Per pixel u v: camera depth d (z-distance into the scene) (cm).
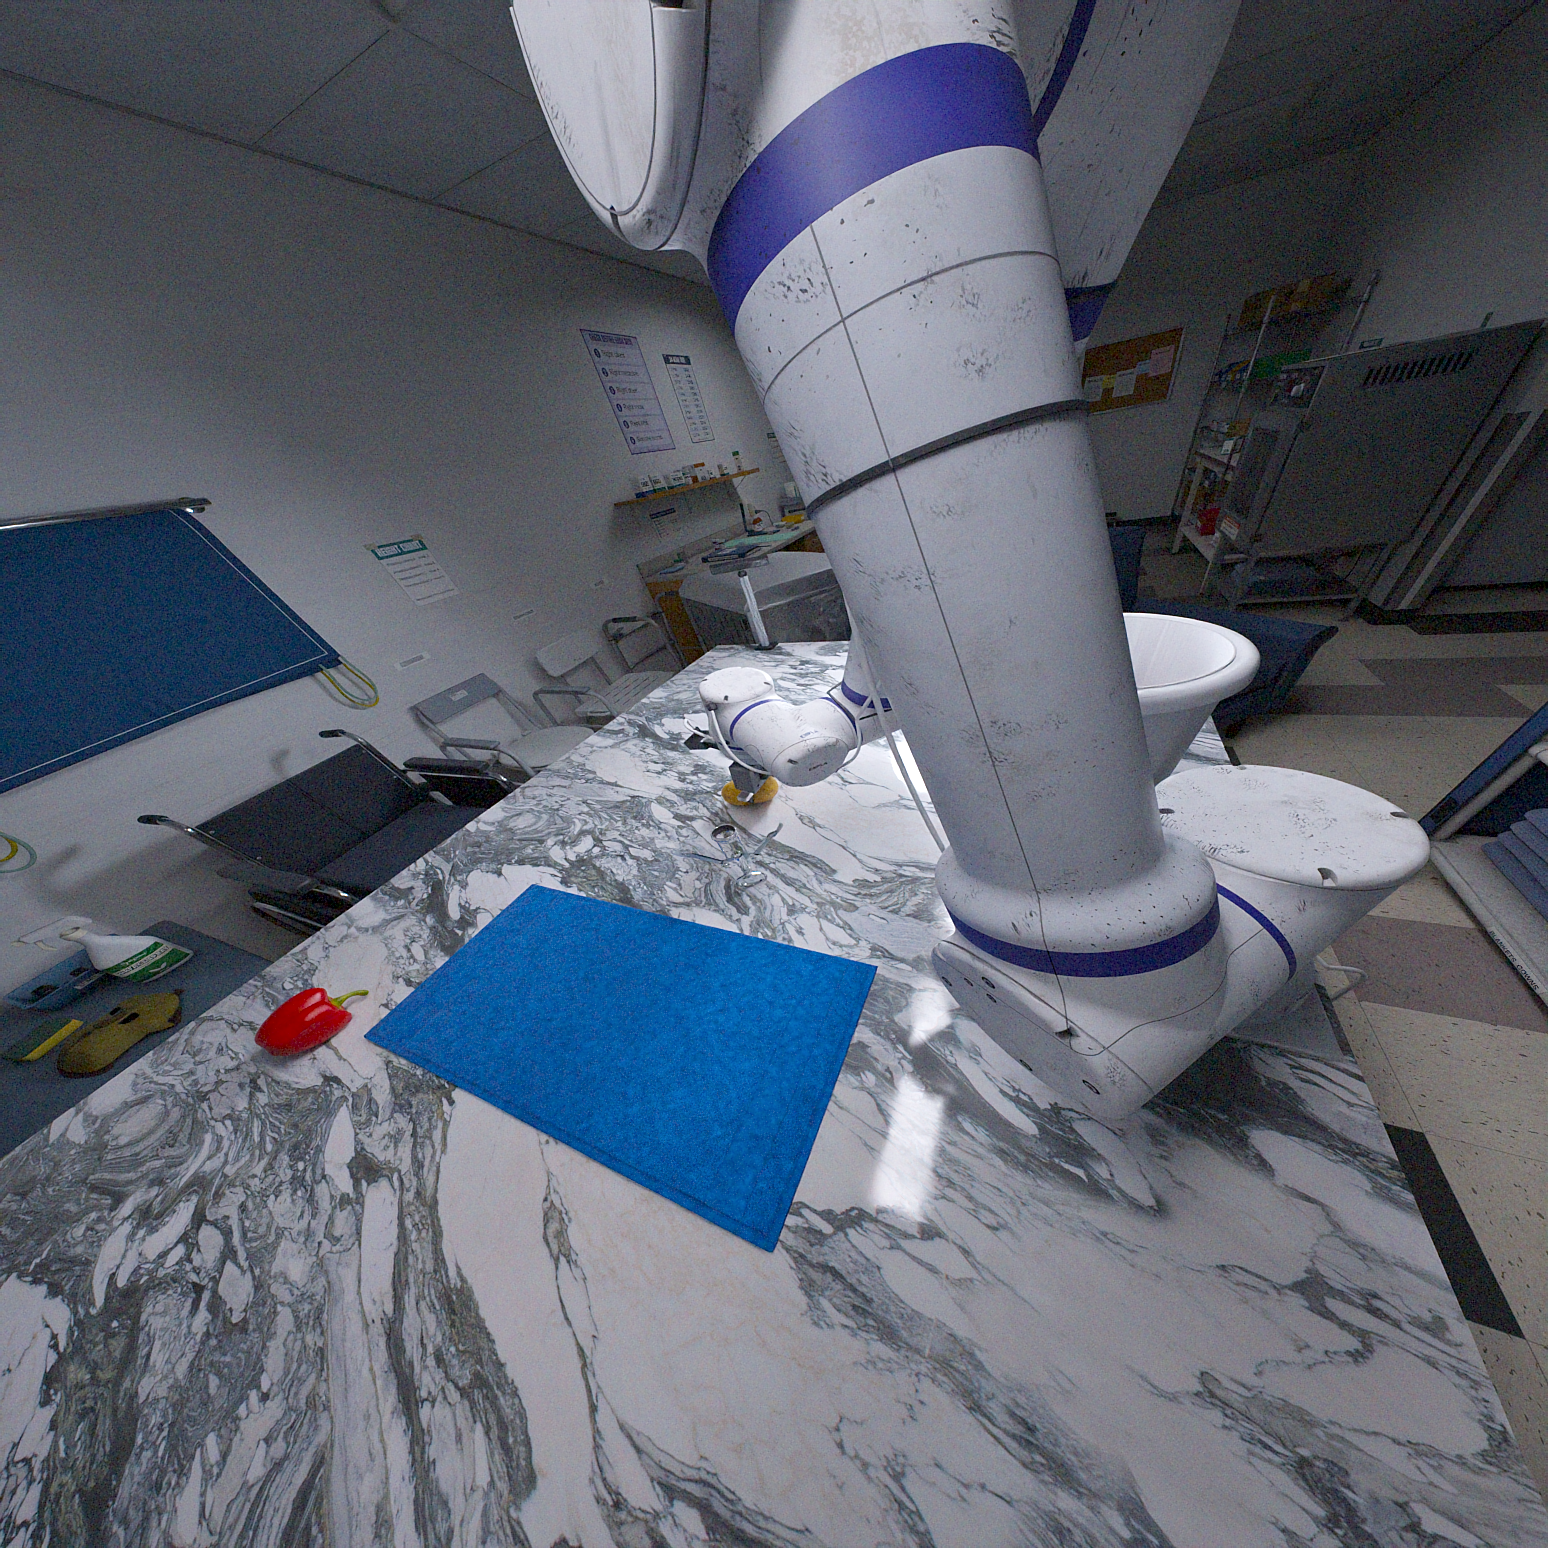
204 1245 48.7
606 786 109.6
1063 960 28.2
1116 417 454.2
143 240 131.4
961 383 17.0
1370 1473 28.9
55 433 122.6
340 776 152.3
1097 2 16.3
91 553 124.1
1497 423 200.7
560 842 94.9
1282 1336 33.4
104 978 124.0
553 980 67.7
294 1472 35.7
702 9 12.9
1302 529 243.8
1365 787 168.5
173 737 144.6
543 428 239.7
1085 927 27.0
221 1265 47.0
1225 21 18.8
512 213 206.0
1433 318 242.0
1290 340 384.5
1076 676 21.9
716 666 162.2
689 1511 31.6
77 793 130.7
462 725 219.0
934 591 20.8
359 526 179.0
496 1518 32.7
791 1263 40.5
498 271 213.6
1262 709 183.7
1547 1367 71.7
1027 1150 44.0
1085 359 431.2
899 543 20.3
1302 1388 31.6
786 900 73.1
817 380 18.3
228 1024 71.4
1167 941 26.7
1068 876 27.1
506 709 237.0
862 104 14.1
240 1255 47.5
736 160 15.6
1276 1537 27.8
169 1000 112.5
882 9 13.3
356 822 156.9
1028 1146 44.2
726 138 15.2
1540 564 239.5
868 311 16.4
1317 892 34.0
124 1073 67.4
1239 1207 38.8
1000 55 14.4
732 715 66.3
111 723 129.5
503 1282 42.5
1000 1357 34.7
